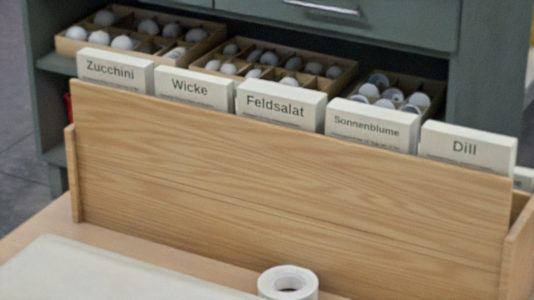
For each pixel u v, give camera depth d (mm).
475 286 1033
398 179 1025
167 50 2910
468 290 1038
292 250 1115
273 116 1070
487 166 986
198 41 2942
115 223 1212
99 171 1193
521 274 1049
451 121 2438
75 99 1167
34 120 3014
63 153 3061
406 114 1022
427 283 1056
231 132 1091
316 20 2468
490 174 983
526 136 3437
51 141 3080
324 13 2452
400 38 2391
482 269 1022
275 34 3089
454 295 1047
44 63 2932
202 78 1093
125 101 1137
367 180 1041
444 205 1013
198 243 1169
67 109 3114
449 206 1011
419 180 1015
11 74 3861
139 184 1174
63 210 1256
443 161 1004
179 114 1112
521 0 2724
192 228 1164
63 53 2964
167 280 1110
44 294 1090
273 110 1067
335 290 1110
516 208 1064
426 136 1002
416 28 2364
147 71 1125
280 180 1087
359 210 1058
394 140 1019
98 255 1150
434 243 1034
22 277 1116
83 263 1137
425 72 2863
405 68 2886
